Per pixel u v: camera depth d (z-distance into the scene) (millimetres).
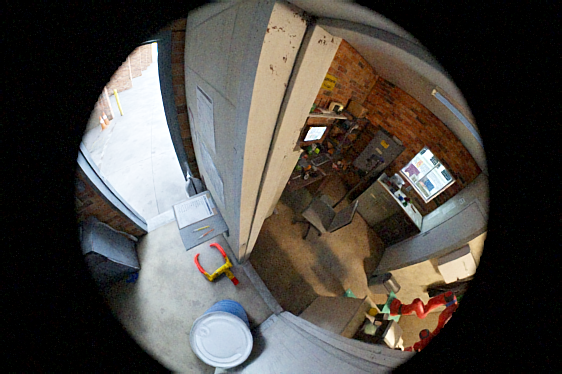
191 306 1146
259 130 226
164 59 434
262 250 1820
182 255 1449
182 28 342
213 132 406
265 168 327
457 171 1309
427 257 1206
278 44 117
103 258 589
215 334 638
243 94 178
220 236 1758
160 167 2052
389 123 2056
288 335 767
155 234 1451
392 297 1058
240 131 229
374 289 1753
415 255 1482
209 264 1506
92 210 625
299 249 1979
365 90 1937
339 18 75
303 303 1527
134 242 1265
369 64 1391
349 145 2691
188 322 1021
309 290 1651
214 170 594
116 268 783
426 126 1535
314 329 740
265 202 474
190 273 1364
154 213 1596
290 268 1775
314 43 123
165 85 570
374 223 2516
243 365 578
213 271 1473
